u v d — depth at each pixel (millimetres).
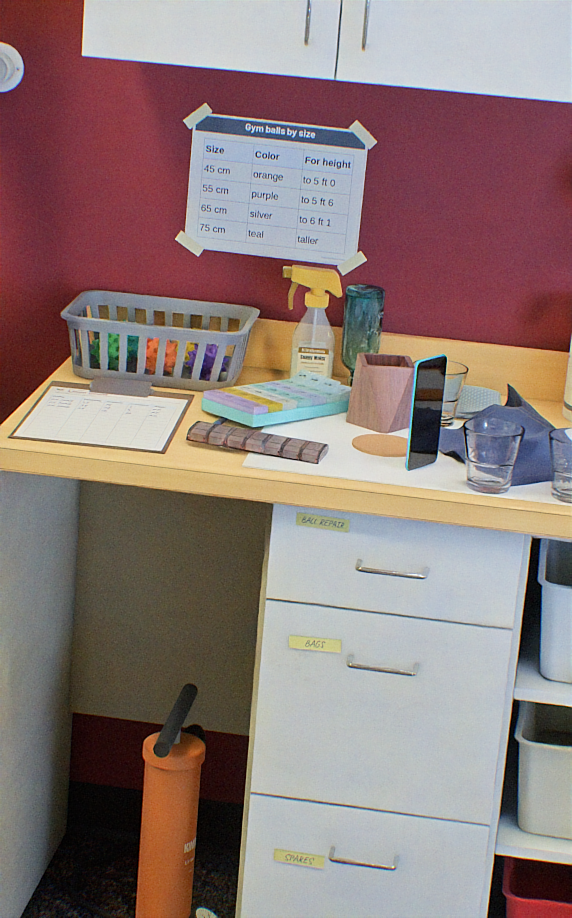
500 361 3480
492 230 3448
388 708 3087
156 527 3643
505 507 2948
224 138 3470
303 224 3490
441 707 3074
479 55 3055
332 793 3140
